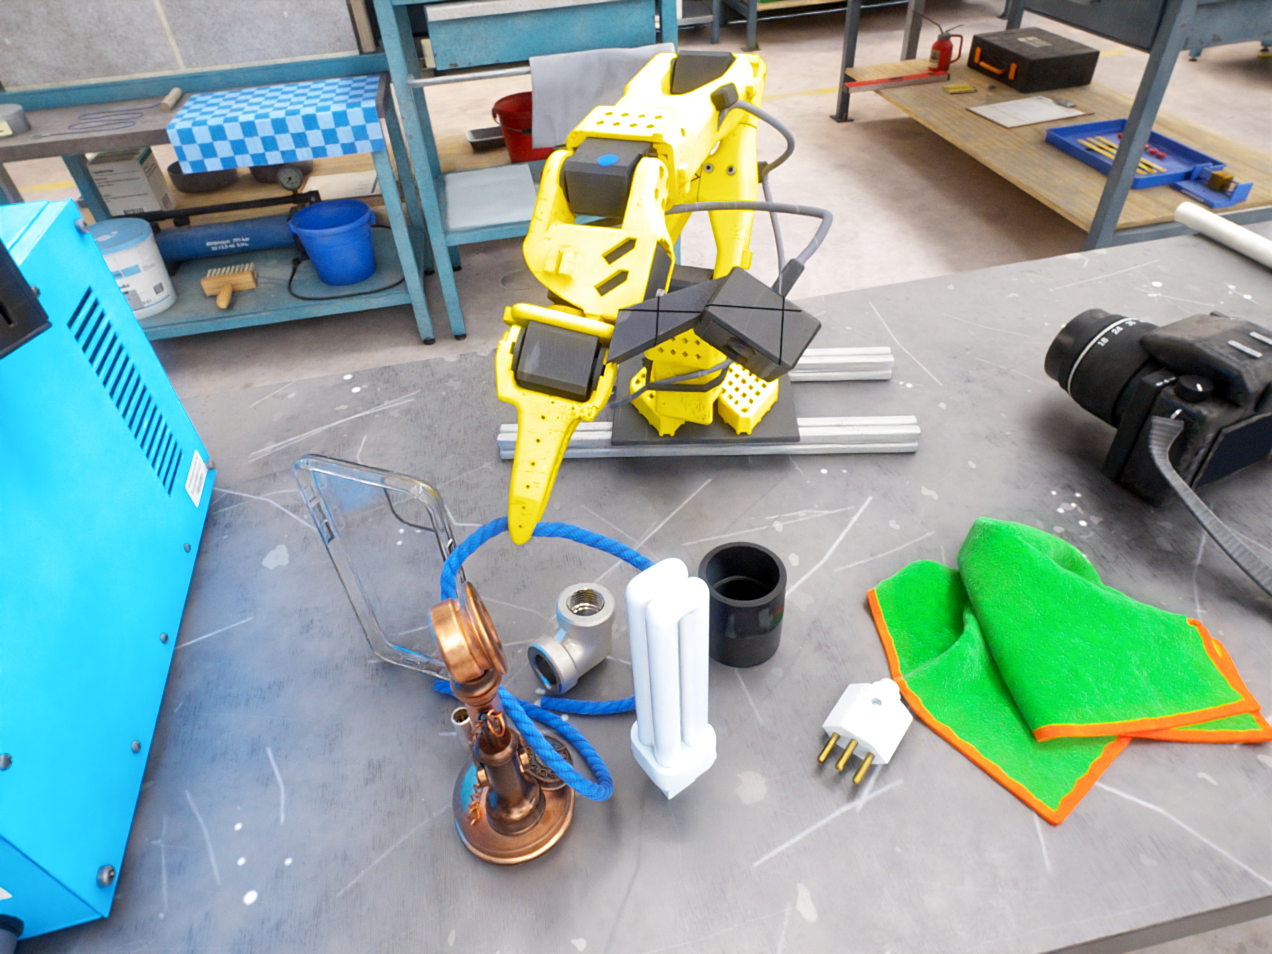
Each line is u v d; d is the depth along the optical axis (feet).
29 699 1.123
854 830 1.248
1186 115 10.128
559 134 5.867
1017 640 1.402
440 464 2.001
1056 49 9.162
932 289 2.503
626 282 1.079
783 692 1.442
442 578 1.157
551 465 1.085
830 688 1.443
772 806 1.285
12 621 1.120
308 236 6.529
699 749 1.212
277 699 1.501
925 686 1.390
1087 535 1.683
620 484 1.900
